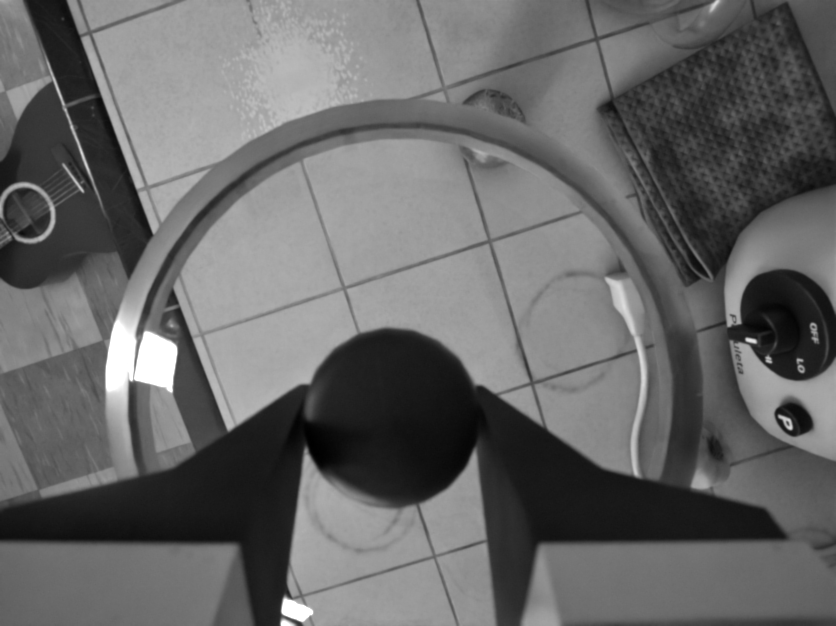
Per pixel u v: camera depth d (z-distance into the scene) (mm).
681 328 152
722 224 374
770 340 310
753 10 364
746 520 80
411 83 368
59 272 1223
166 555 70
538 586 73
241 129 371
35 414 1333
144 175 375
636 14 363
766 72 358
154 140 372
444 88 369
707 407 401
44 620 61
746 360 366
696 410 152
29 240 1180
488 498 110
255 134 372
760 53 355
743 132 367
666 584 67
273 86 368
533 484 88
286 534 104
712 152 369
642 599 66
